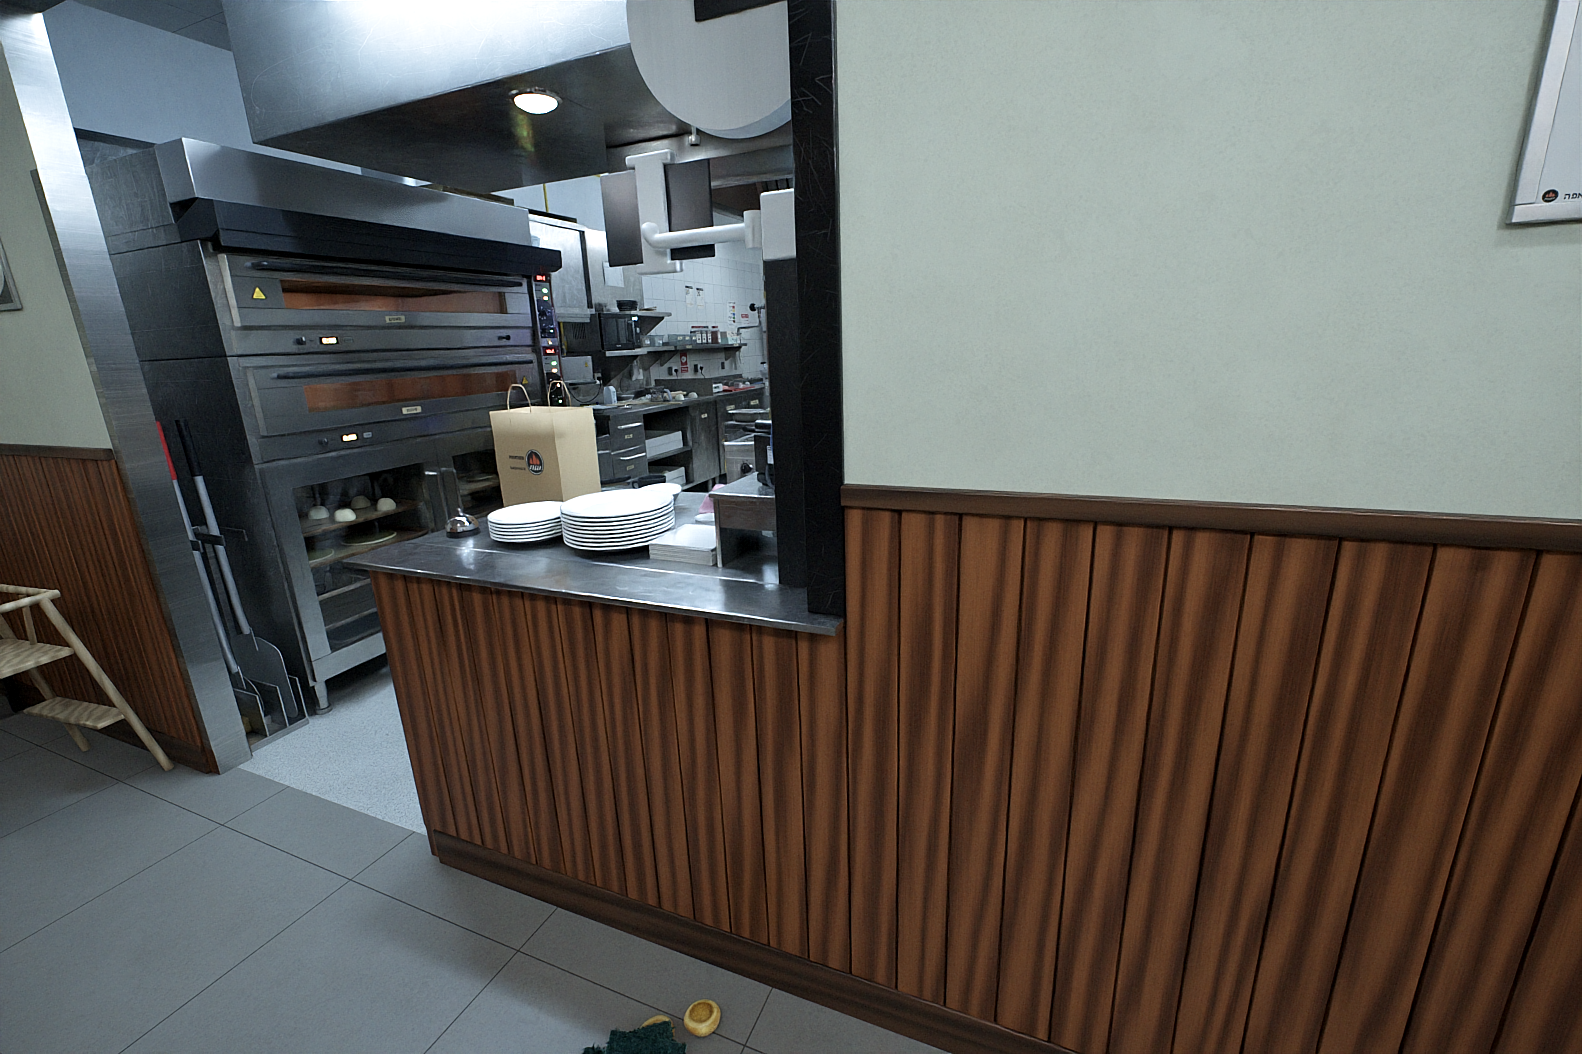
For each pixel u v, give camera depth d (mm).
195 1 2686
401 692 1739
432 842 1867
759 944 1438
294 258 2403
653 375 6469
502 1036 1373
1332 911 961
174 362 2365
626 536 1544
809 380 1065
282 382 2358
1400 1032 967
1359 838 922
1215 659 936
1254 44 761
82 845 1968
